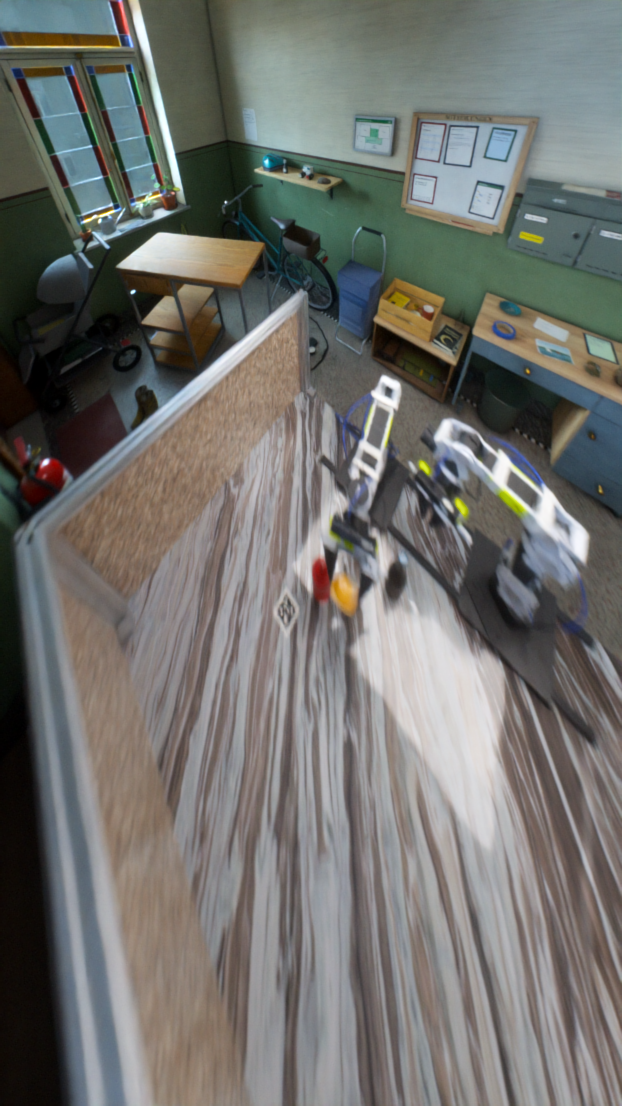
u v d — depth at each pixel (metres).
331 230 2.734
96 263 2.636
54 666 0.459
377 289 2.320
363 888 0.577
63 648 0.489
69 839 0.358
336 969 0.527
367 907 0.564
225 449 1.100
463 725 0.712
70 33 2.290
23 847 1.117
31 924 1.014
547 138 1.457
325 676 0.780
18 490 1.268
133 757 0.616
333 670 0.787
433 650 0.805
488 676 0.766
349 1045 0.485
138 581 0.926
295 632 0.844
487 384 2.027
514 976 0.516
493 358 1.653
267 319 1.071
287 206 3.054
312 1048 0.485
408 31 1.708
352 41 1.957
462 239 1.925
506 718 0.717
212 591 0.920
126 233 2.737
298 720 0.730
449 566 0.936
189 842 0.621
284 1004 0.509
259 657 0.811
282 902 0.571
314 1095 0.463
